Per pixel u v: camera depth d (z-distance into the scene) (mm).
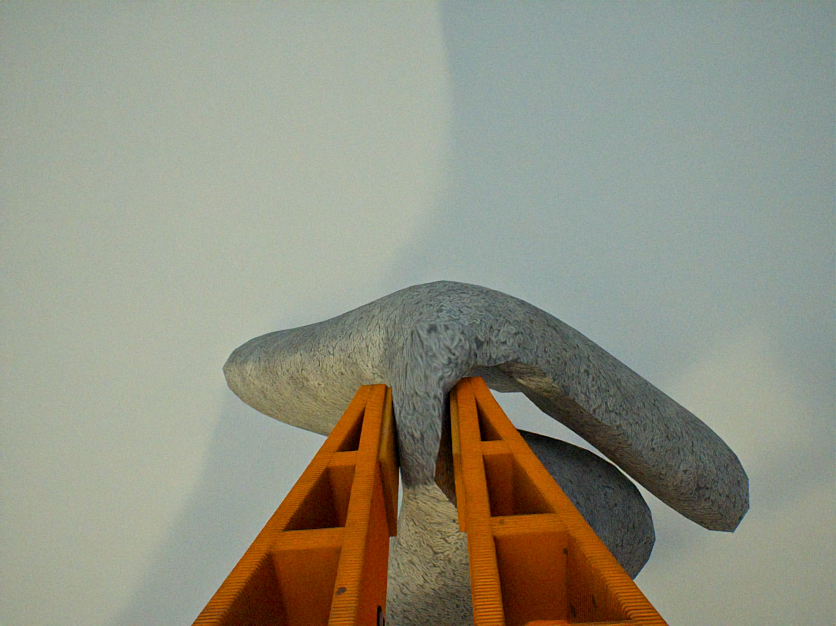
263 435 312
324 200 358
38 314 363
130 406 331
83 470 322
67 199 392
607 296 307
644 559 149
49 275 372
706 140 329
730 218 311
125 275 362
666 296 302
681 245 310
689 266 306
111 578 298
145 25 439
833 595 246
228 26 424
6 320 365
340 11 411
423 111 369
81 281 366
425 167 354
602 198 327
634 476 142
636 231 317
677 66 350
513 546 69
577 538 67
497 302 110
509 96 362
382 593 78
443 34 388
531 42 374
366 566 68
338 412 155
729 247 306
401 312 109
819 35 341
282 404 172
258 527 295
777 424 272
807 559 252
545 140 347
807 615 245
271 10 423
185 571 294
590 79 357
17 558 310
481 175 346
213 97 402
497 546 69
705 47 351
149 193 382
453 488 96
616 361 136
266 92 396
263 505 299
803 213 306
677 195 321
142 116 407
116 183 390
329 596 72
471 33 385
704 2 363
